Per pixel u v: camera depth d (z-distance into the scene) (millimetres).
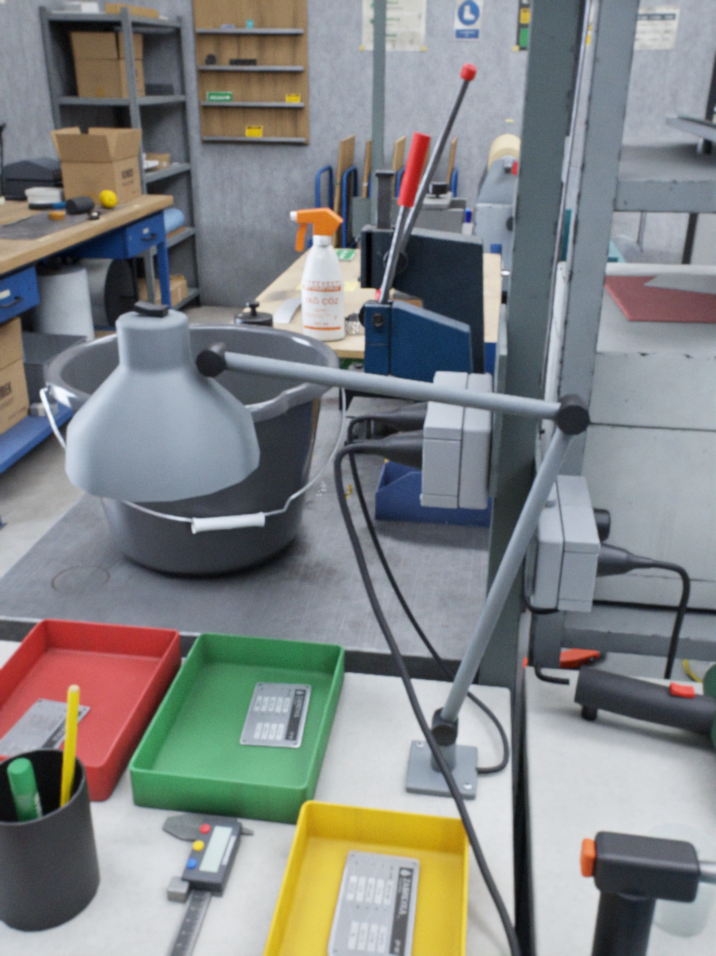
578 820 811
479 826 738
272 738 826
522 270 741
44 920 646
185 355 666
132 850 715
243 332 1233
